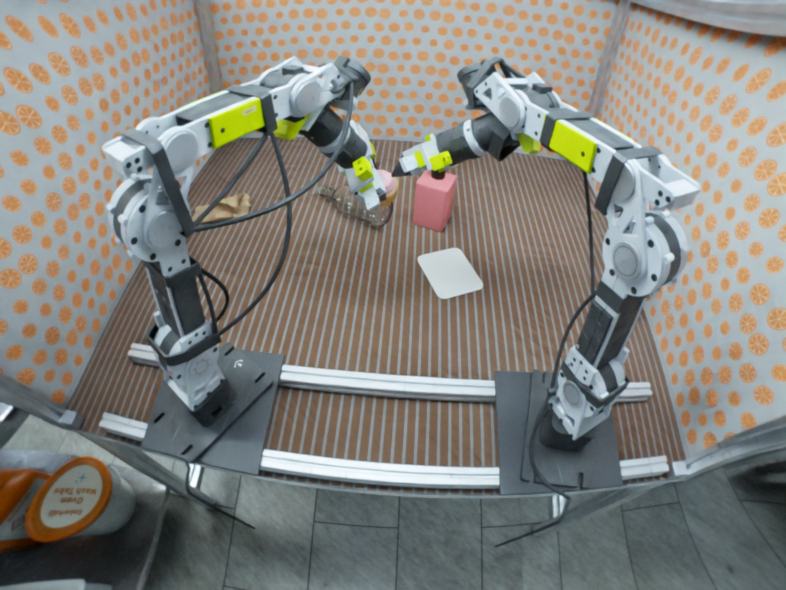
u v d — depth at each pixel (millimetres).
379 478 584
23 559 941
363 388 690
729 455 491
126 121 747
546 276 919
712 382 581
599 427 559
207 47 1012
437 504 1334
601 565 1147
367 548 1217
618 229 373
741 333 524
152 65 792
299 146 1259
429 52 1054
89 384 669
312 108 477
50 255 583
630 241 362
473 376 743
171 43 844
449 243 975
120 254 811
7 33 494
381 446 649
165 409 612
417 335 799
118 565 934
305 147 1255
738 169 538
